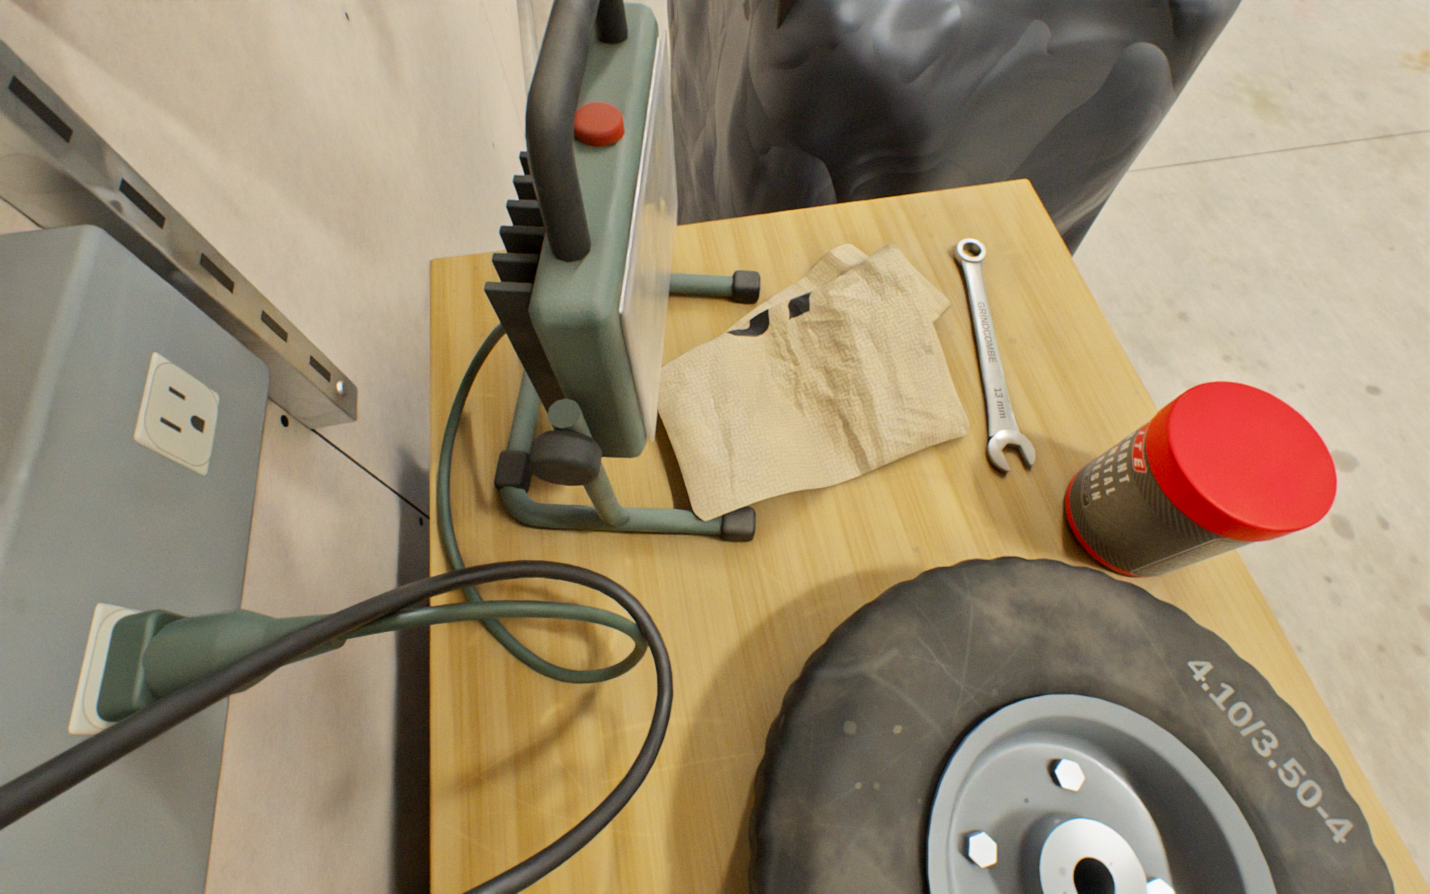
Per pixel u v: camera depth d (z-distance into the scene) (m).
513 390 0.387
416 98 0.686
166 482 0.207
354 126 0.503
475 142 0.952
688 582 0.339
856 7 0.525
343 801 0.331
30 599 0.158
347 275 0.444
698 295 0.424
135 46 0.277
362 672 0.372
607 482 0.274
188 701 0.142
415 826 0.403
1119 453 0.320
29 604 0.157
